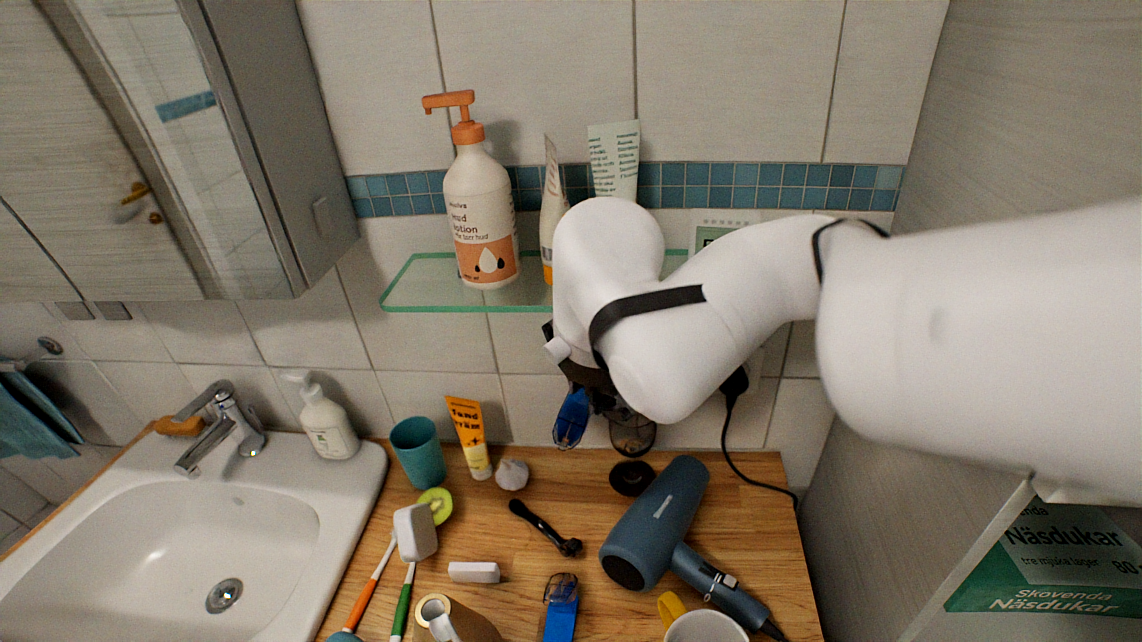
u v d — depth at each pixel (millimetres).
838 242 210
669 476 682
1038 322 119
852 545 638
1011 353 124
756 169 538
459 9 473
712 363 293
